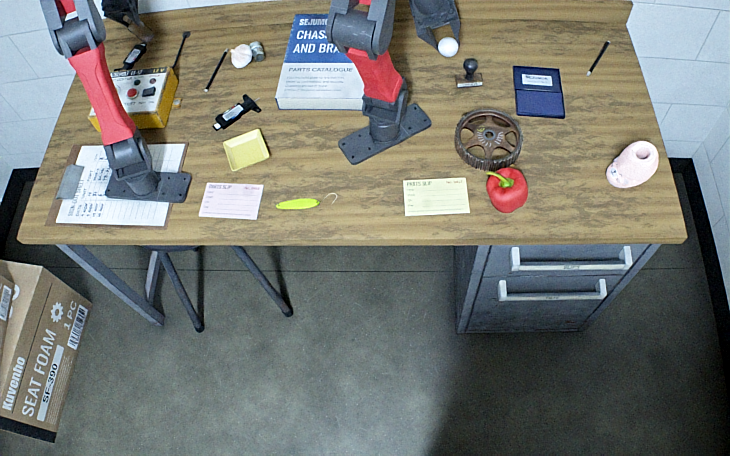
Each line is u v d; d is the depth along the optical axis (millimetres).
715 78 1526
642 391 1643
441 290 1857
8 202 2090
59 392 1724
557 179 1146
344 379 1744
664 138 1816
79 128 1314
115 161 1089
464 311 1573
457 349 1762
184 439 1683
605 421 1613
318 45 1312
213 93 1324
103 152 1264
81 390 1774
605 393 1653
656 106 1671
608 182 1134
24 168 2114
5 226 2071
